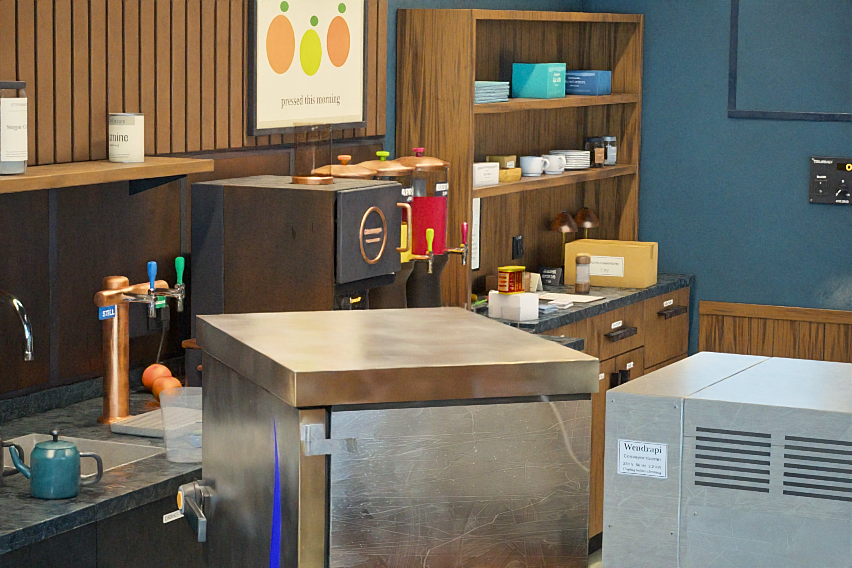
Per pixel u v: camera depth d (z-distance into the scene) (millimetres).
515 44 7742
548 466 3842
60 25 5236
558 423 3839
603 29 8245
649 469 3125
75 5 5287
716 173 8170
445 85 6850
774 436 3039
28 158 5153
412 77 6897
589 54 8279
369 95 6738
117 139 5337
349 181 5789
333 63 6482
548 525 3855
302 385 3667
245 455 4038
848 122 7933
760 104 8070
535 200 8002
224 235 5627
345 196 5500
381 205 5688
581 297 7447
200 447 4680
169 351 5796
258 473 3950
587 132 8315
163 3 5642
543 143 8037
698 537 3103
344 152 6633
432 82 6869
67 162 5316
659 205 8281
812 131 7994
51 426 5080
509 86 7177
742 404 3055
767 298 8133
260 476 3937
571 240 8354
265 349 3903
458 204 6872
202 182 5679
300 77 6304
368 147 6776
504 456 3812
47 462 4292
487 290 7475
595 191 8325
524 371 3799
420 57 6878
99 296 4979
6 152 4840
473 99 6835
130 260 5597
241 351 4002
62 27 5244
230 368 4130
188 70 5774
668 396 3104
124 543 4416
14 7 5066
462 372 3761
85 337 5434
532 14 7235
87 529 4291
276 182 5716
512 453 3816
